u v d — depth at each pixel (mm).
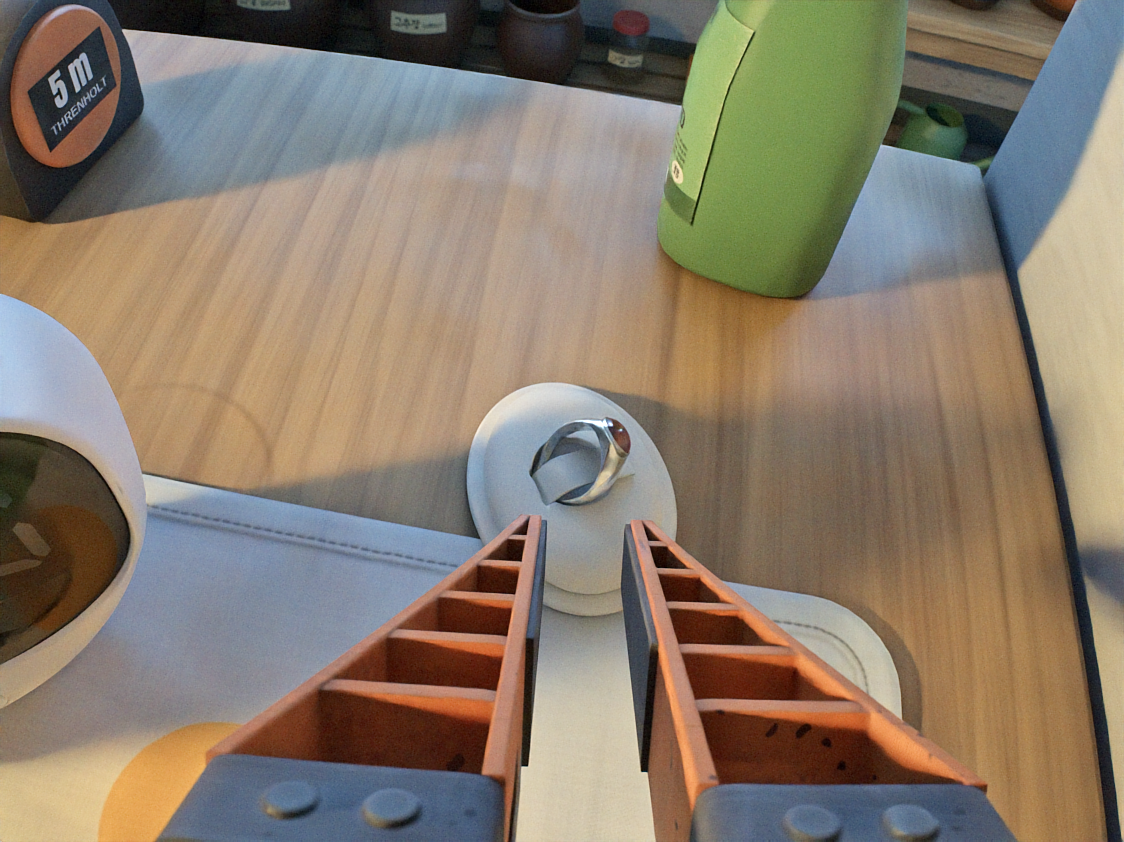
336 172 305
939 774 76
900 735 82
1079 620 235
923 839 64
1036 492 250
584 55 1756
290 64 342
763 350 273
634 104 344
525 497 219
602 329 272
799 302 287
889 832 66
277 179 300
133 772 181
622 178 316
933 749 79
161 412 240
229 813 65
